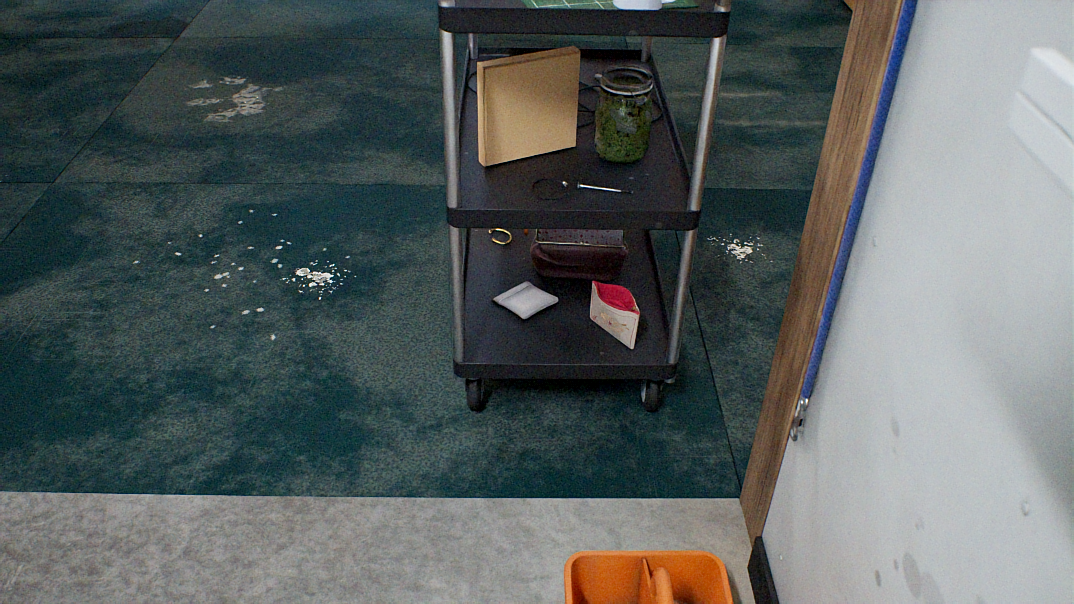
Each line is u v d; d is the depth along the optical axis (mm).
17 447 1762
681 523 1652
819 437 1241
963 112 840
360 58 3425
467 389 1826
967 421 829
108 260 2298
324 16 3799
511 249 2105
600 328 1872
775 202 2609
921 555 919
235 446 1783
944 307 878
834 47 3646
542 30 1345
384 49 3504
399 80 3261
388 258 2332
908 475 954
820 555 1228
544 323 1882
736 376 1987
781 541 1410
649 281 2012
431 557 1579
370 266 2301
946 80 874
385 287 2228
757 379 1981
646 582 1382
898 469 980
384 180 2662
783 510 1402
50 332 2057
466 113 1887
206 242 2375
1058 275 687
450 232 1566
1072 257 669
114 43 3521
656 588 1239
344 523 1635
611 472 1751
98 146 2807
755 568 1516
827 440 1208
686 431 1846
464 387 1842
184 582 1522
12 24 3690
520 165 1707
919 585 921
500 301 1924
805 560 1291
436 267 2303
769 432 1501
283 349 2028
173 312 2128
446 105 1422
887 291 1016
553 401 1911
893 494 992
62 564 1542
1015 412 747
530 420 1863
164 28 3661
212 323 2098
